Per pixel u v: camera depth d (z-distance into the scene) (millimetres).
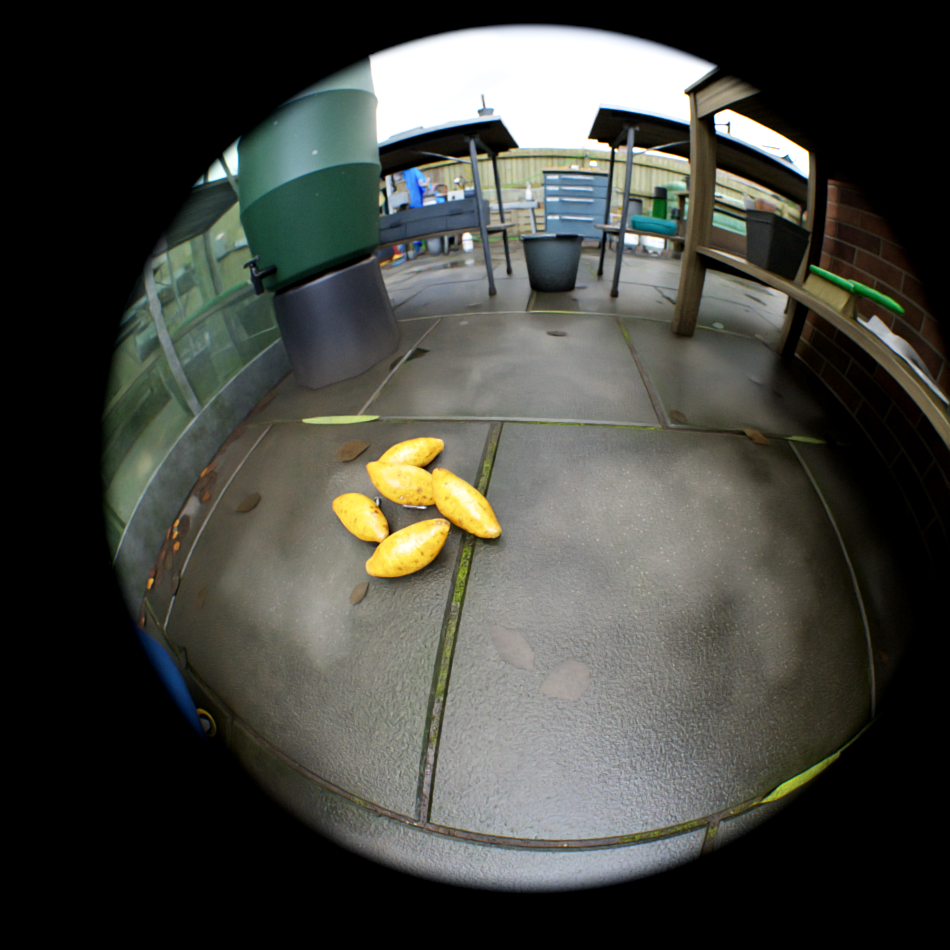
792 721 149
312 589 303
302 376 668
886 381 382
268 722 155
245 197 244
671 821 104
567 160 3261
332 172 326
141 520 226
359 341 662
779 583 286
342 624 276
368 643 264
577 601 307
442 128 581
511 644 272
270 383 714
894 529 280
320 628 268
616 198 3691
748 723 171
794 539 327
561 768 176
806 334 735
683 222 1094
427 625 287
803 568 292
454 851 88
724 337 855
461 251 2687
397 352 780
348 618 283
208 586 265
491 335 810
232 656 201
